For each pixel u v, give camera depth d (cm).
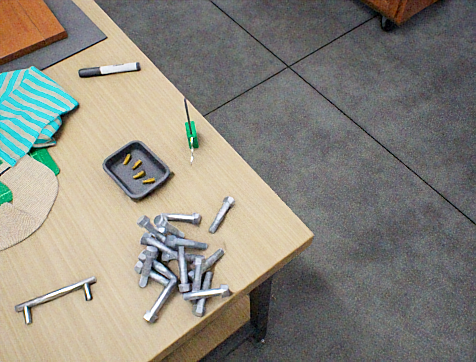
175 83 217.2
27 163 84.3
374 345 148.4
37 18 105.9
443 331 150.4
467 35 232.1
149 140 88.0
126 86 96.3
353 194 180.7
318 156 191.5
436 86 212.6
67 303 70.3
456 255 165.3
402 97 209.2
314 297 157.7
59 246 75.8
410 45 228.8
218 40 233.9
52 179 82.6
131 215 78.8
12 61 100.6
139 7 250.6
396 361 145.5
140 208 79.5
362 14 243.3
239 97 211.3
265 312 121.4
